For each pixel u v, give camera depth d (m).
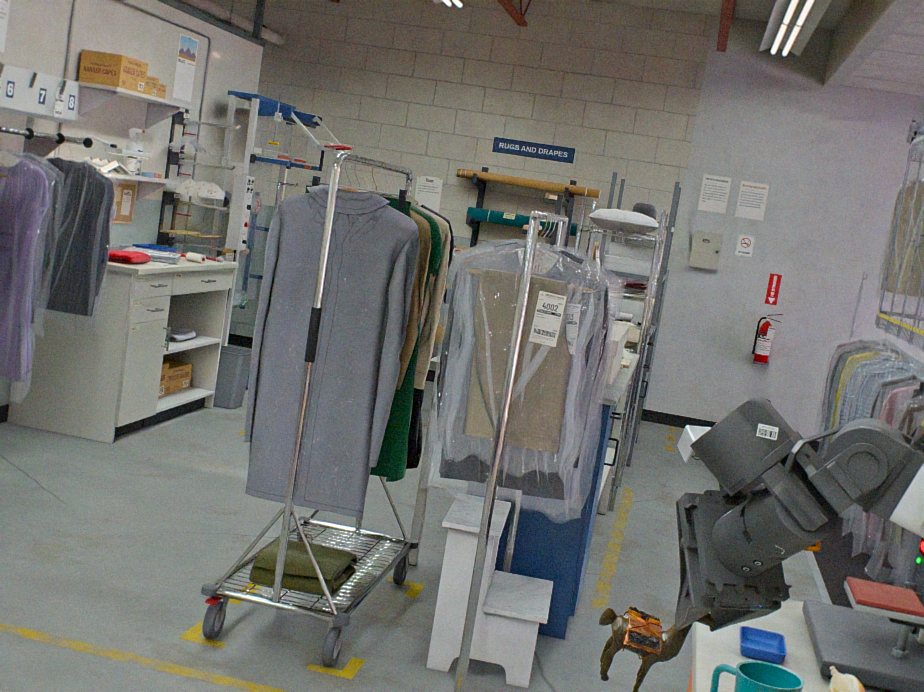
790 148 9.131
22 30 5.801
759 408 0.945
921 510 0.891
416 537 4.893
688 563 1.029
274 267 3.828
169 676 3.514
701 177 9.279
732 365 9.359
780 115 9.124
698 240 9.261
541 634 4.342
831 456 0.912
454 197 9.672
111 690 3.365
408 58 9.646
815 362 9.234
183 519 5.055
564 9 9.370
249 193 8.025
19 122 5.912
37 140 5.995
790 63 9.077
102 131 6.731
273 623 4.050
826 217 9.124
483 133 9.580
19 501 4.952
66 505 4.997
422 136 9.679
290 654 3.812
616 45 9.317
